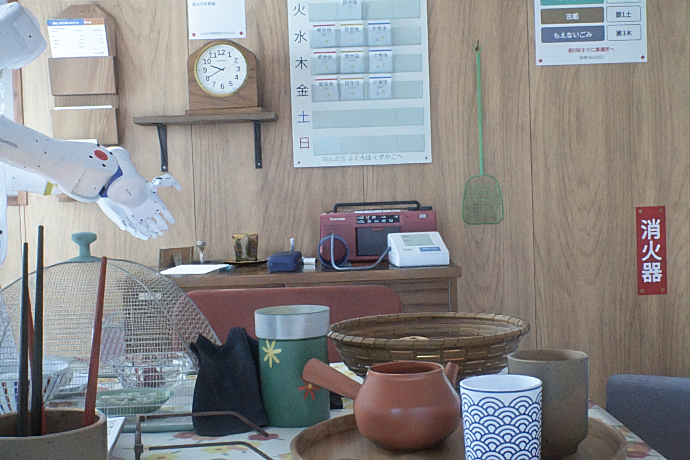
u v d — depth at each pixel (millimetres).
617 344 2912
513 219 2891
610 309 2907
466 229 2890
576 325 2907
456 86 2872
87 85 2812
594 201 2893
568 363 930
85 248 1275
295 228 2880
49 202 2863
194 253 2877
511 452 859
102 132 2816
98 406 1180
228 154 2868
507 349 1266
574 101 2880
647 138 2889
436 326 1450
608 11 2868
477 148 2880
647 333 2912
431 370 1030
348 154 2869
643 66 2880
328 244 2738
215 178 2870
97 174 2086
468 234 2890
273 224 2878
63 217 2866
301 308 1164
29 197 2862
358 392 1005
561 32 2869
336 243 2738
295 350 1123
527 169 2886
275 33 2856
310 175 2875
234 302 1659
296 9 2849
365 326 1426
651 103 2885
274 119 2770
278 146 2869
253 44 2856
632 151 2889
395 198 2882
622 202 2895
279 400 1128
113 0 2843
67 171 2064
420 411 960
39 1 2839
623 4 2869
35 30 2146
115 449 1048
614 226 2897
